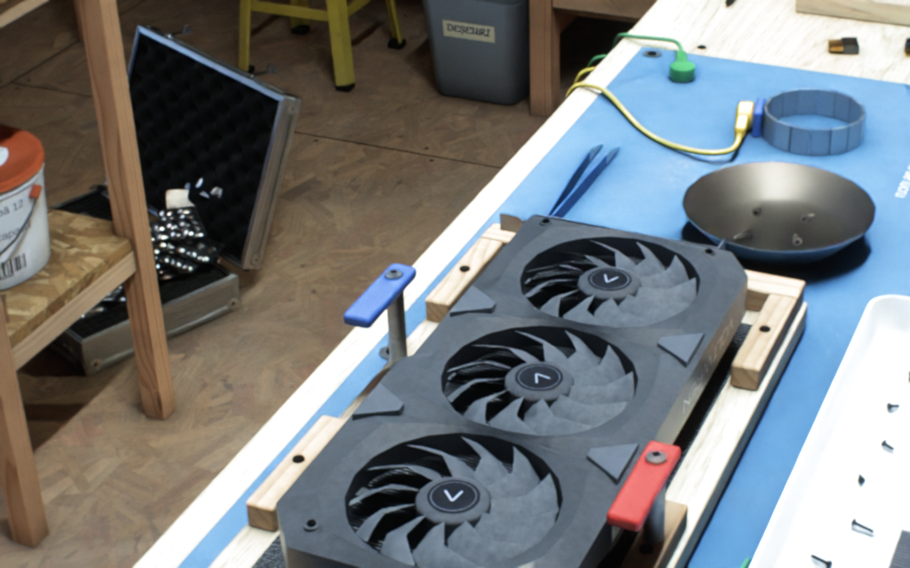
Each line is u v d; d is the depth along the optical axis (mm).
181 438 2329
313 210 2905
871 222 902
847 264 911
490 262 872
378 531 649
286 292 2666
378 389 709
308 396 821
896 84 1114
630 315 759
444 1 3176
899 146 1034
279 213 2900
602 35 3551
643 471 641
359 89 3349
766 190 963
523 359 731
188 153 2715
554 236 823
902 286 889
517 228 863
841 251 923
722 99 1103
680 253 806
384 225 2849
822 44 1183
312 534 629
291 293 2663
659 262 812
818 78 1127
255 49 3549
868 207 920
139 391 2434
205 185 2672
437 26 3216
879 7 1207
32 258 2123
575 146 1049
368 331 871
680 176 1008
